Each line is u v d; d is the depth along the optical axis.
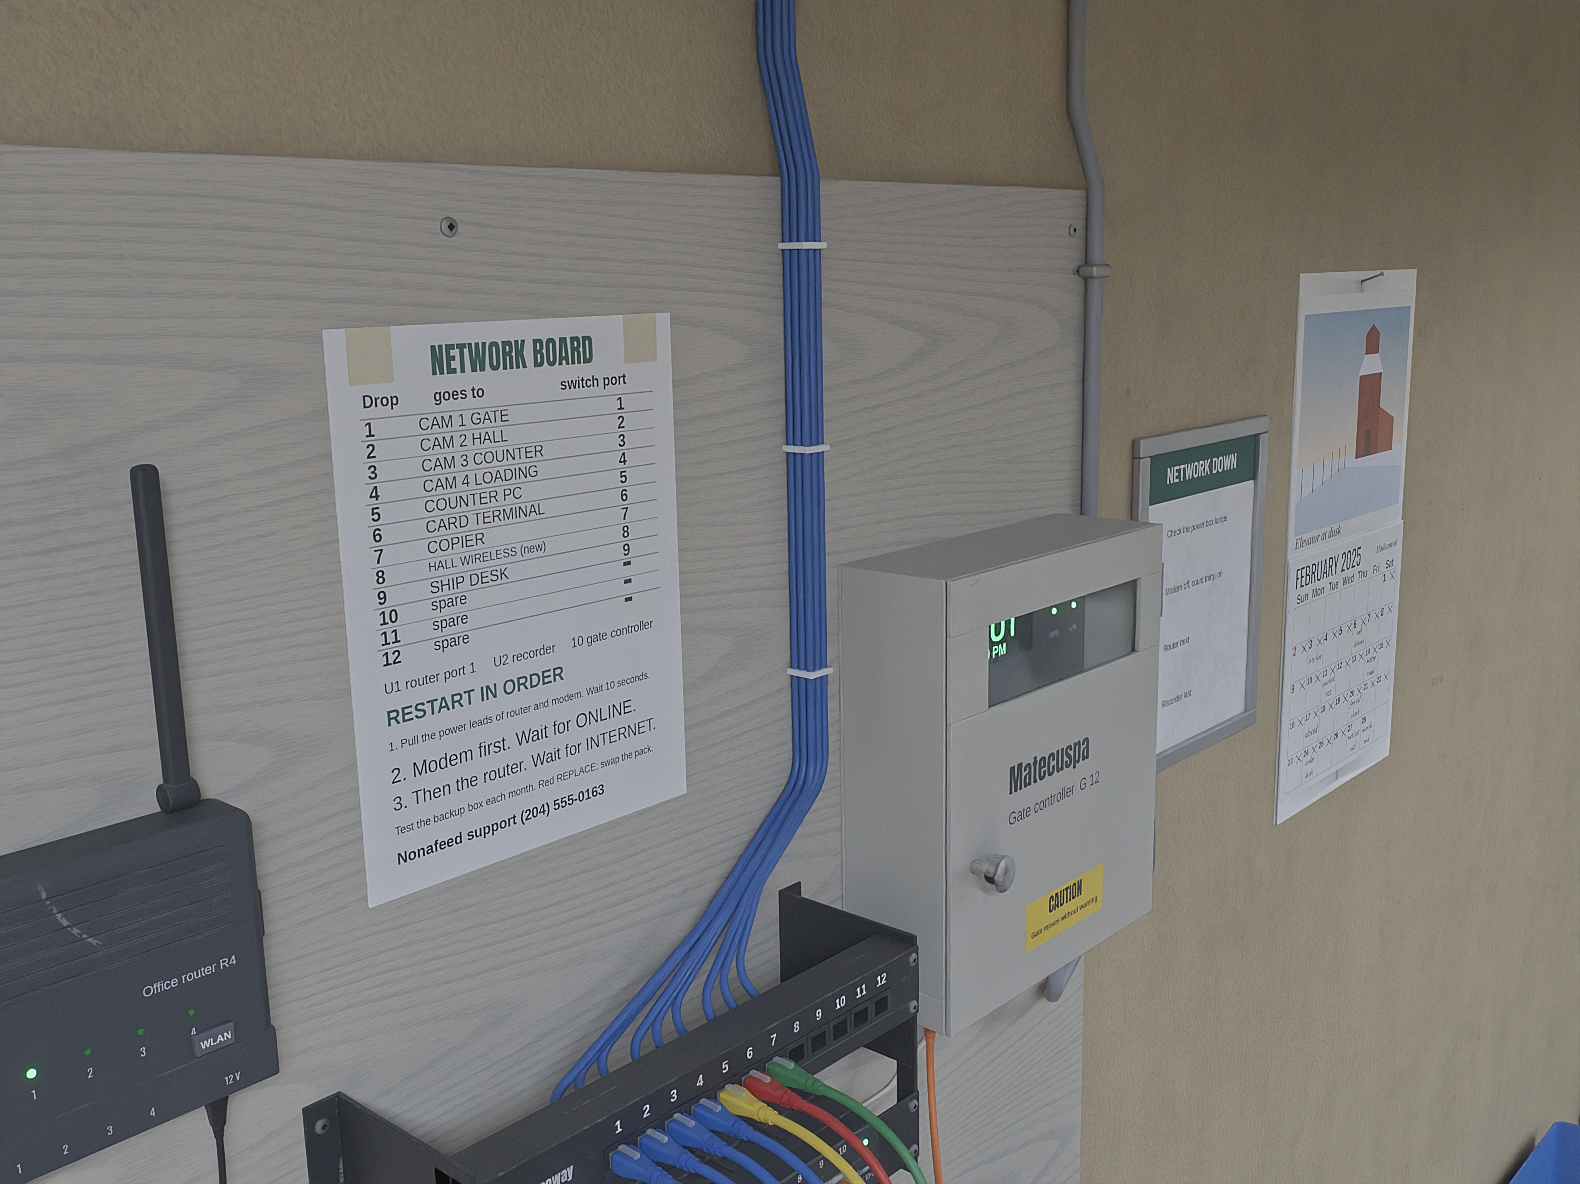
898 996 0.911
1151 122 1.252
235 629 0.687
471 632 0.782
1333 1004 1.799
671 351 0.863
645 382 0.849
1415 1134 2.086
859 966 0.894
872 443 1.006
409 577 0.750
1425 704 1.906
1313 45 1.453
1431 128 1.693
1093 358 1.173
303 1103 0.744
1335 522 1.624
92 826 0.649
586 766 0.851
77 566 0.631
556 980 0.857
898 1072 0.946
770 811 0.961
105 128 0.637
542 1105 0.861
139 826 0.646
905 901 1.003
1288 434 1.517
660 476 0.866
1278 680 1.572
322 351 0.702
